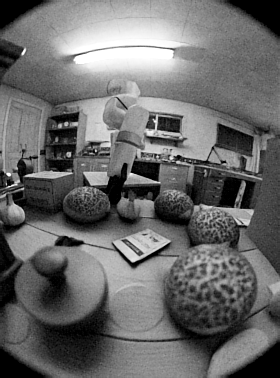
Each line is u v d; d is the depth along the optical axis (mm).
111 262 152
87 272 78
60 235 189
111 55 857
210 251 96
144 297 102
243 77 717
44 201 257
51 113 2014
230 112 1822
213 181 1757
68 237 183
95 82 1528
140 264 154
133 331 61
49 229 197
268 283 73
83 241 187
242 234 220
